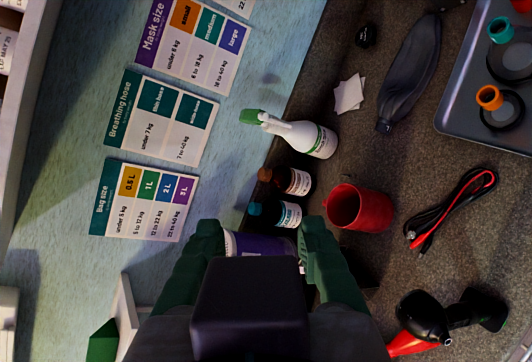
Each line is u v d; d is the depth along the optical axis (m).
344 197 0.610
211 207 0.767
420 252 0.517
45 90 0.520
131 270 0.728
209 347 0.081
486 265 0.435
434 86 0.557
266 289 0.092
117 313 0.673
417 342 0.450
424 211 0.532
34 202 0.576
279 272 0.100
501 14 0.468
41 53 0.414
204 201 0.752
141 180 0.657
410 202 0.557
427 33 0.558
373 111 0.664
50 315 0.670
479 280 0.438
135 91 0.588
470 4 0.519
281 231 0.836
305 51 0.731
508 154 0.437
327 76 0.761
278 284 0.094
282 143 0.771
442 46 0.556
